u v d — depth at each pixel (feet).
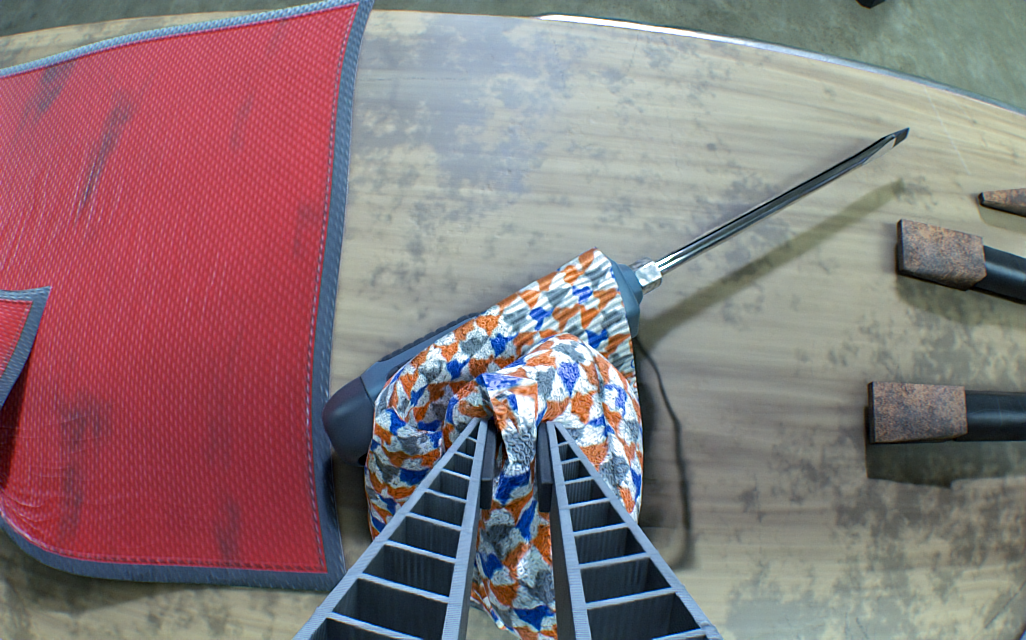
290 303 0.861
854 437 0.811
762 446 0.809
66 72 1.003
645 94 0.978
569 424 0.514
